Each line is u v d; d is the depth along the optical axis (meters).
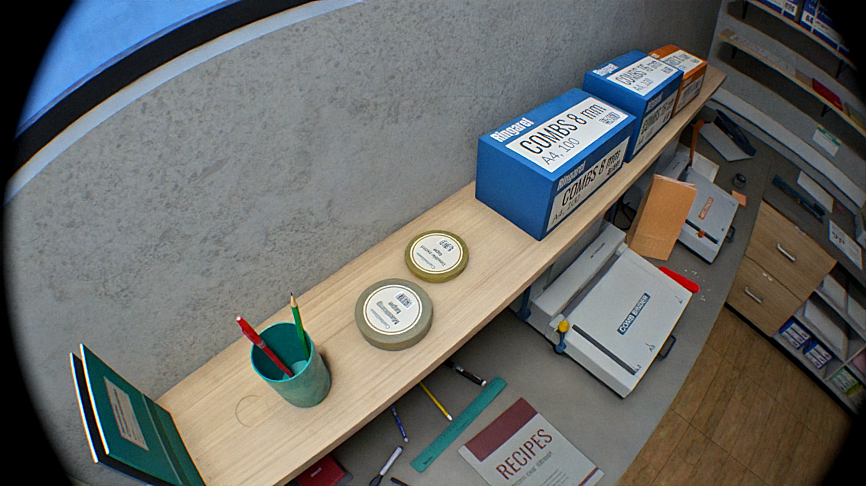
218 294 0.477
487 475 0.814
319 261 0.595
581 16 0.715
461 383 0.977
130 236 0.336
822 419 1.469
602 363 0.923
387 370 0.522
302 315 0.577
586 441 0.860
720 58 1.793
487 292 0.607
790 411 1.575
